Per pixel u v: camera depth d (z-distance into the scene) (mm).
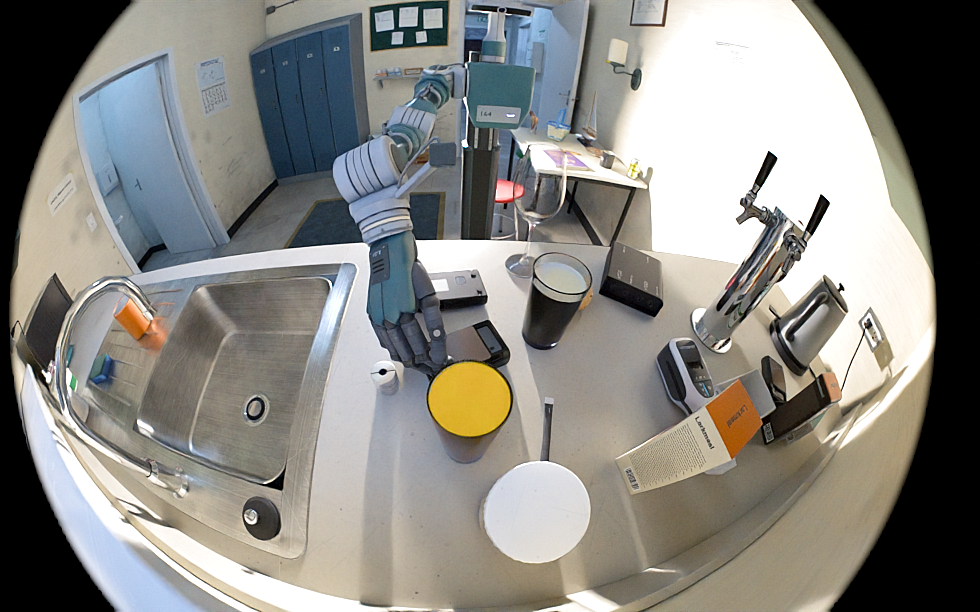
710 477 276
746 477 261
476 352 375
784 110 363
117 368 292
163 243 2030
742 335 450
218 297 502
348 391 358
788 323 397
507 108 718
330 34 1589
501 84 657
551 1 1680
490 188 1101
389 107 2682
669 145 1102
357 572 212
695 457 183
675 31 691
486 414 205
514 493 188
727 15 329
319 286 509
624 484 288
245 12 1012
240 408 463
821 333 297
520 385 379
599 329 446
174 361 387
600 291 492
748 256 323
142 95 610
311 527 237
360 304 457
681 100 900
